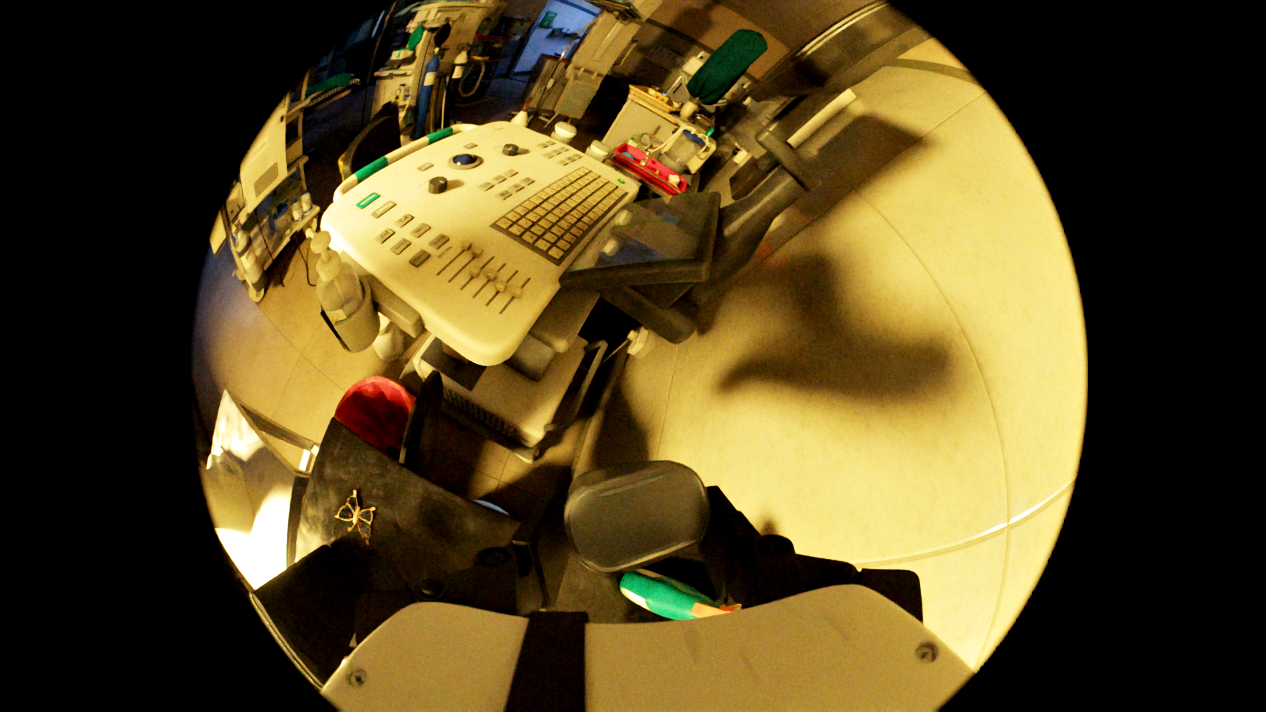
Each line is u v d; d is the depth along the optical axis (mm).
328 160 738
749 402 437
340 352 765
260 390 394
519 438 888
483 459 1007
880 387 239
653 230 341
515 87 2505
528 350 693
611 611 295
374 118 485
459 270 284
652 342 988
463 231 304
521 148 434
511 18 1324
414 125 893
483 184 346
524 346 683
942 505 122
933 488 139
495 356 291
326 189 757
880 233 287
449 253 284
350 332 200
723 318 630
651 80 2672
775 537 67
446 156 329
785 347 414
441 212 294
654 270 280
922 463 161
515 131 452
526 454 946
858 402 261
